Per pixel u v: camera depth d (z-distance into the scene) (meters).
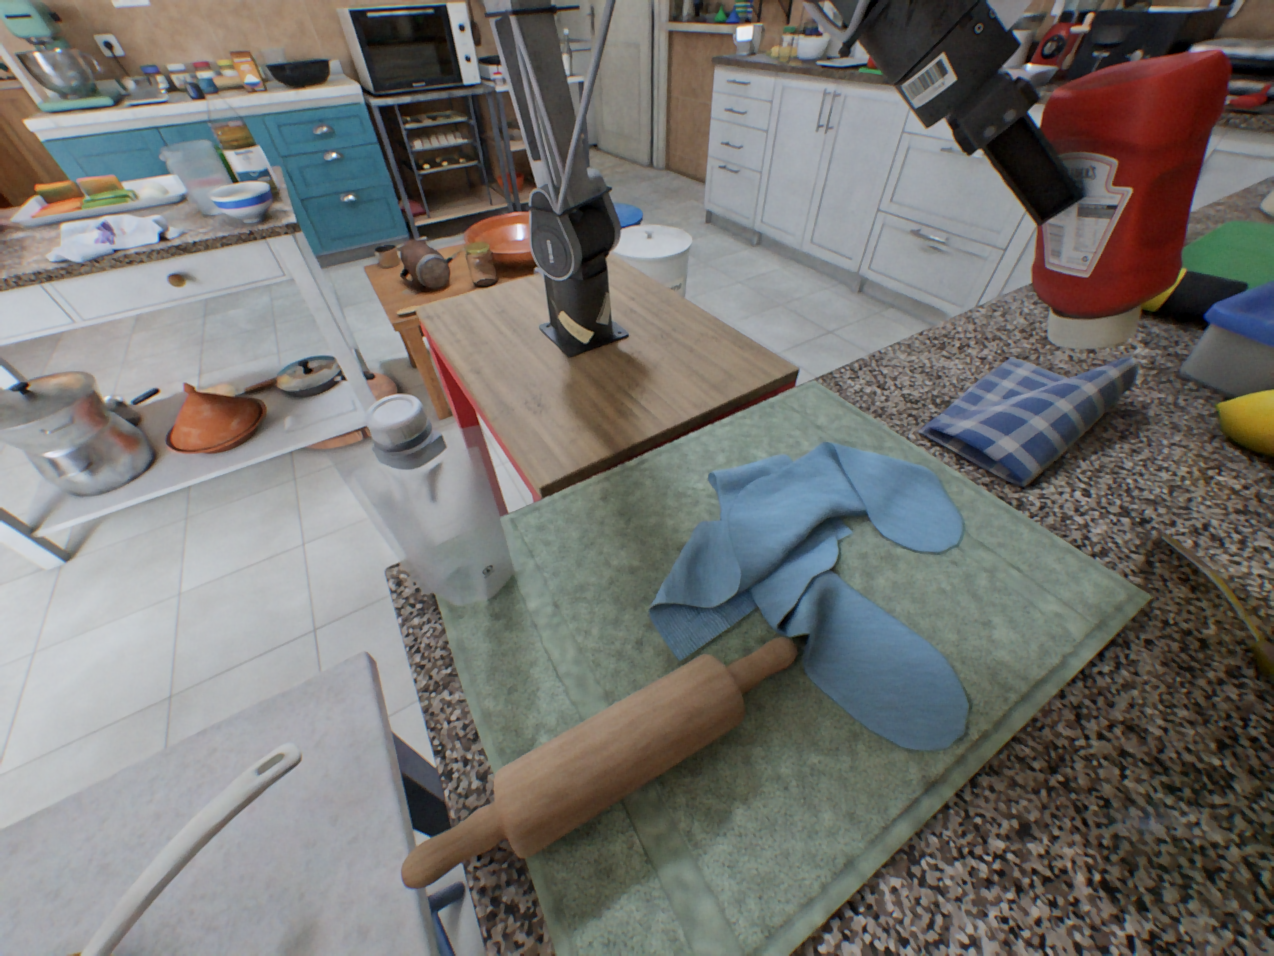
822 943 0.226
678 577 0.349
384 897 0.334
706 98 3.665
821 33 2.589
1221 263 0.689
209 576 1.426
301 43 2.768
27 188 3.848
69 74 2.157
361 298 2.711
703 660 0.282
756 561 0.348
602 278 0.559
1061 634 0.323
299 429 1.696
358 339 2.386
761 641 0.326
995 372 0.534
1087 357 0.555
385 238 3.061
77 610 1.360
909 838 0.253
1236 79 1.419
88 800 0.381
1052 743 0.281
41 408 1.316
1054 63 1.794
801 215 2.638
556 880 0.243
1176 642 0.320
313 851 0.354
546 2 0.426
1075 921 0.229
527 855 0.231
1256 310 0.477
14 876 0.349
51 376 1.422
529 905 0.239
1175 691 0.299
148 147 2.326
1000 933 0.227
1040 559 0.364
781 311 2.438
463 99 3.306
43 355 2.382
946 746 0.277
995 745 0.278
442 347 0.623
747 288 2.633
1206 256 0.706
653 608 0.340
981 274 1.993
